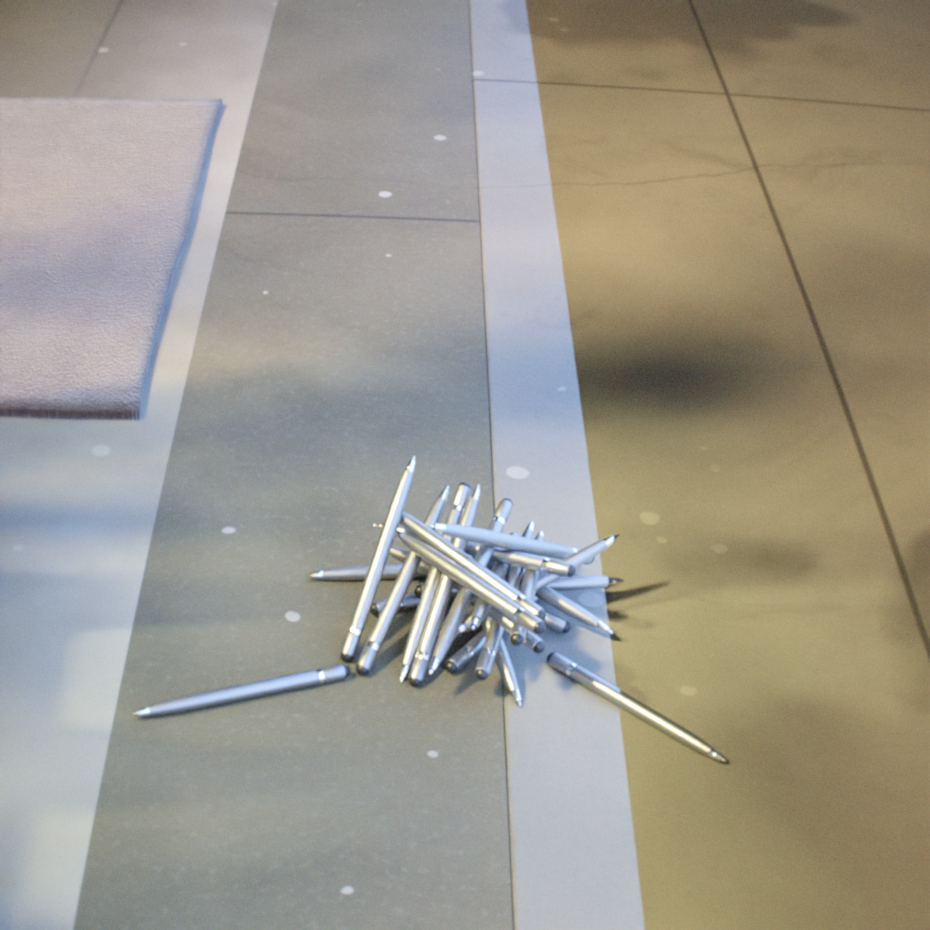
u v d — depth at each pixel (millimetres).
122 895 906
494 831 963
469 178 1662
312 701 1044
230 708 1035
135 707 1030
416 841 954
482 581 1052
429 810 974
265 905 908
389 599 1080
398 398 1329
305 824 960
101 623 1092
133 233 1516
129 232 1518
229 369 1352
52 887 906
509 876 936
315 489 1225
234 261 1499
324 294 1458
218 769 991
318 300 1449
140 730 1014
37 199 1575
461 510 1102
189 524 1184
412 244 1541
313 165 1669
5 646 1067
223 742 1010
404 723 1033
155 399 1310
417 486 1235
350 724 1030
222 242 1527
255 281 1471
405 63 1906
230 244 1525
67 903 898
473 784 993
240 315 1422
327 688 1055
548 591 1109
